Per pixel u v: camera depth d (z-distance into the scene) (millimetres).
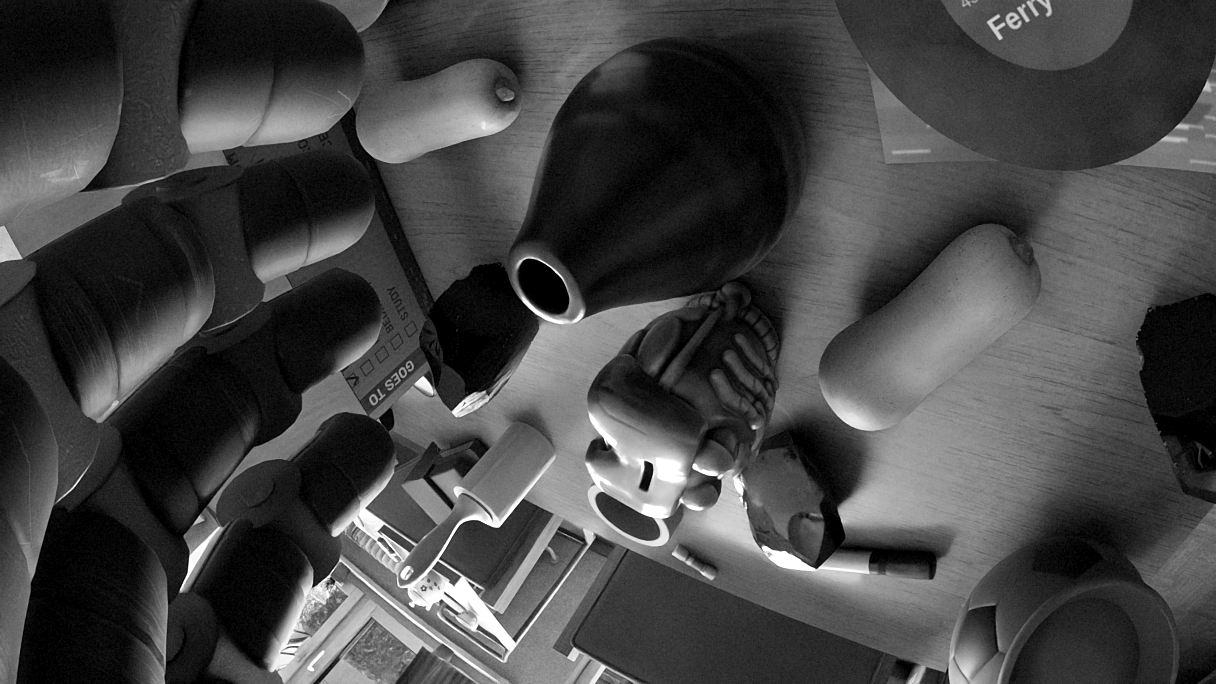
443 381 424
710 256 207
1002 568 275
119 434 63
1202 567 802
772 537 387
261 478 101
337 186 83
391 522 866
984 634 250
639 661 647
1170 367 160
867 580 442
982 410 279
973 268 199
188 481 71
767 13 220
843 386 264
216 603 76
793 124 212
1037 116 168
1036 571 247
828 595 493
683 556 581
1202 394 138
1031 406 255
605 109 197
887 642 488
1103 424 228
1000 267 191
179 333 62
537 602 2536
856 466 368
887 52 193
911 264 257
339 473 107
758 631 633
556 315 197
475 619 2005
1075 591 191
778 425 389
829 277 292
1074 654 195
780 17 218
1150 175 151
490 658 2349
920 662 477
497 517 558
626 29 264
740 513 488
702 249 201
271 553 89
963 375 274
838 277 289
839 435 360
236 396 82
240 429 84
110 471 56
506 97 304
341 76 54
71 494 52
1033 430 262
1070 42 141
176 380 75
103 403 50
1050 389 242
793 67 231
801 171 219
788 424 383
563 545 2757
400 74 376
